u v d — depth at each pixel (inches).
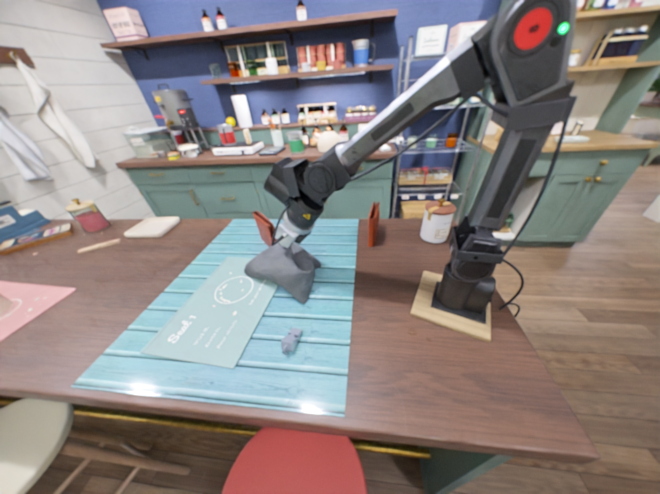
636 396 42.91
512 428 11.92
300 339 16.81
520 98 9.03
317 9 63.24
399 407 13.00
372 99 74.69
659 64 56.02
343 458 19.61
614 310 58.11
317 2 62.41
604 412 41.24
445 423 12.27
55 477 38.73
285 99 77.37
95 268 25.77
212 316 18.89
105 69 69.80
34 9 54.79
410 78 70.30
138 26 66.45
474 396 13.21
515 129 9.69
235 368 15.35
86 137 65.39
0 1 49.72
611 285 64.70
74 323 19.48
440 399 13.20
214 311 19.31
